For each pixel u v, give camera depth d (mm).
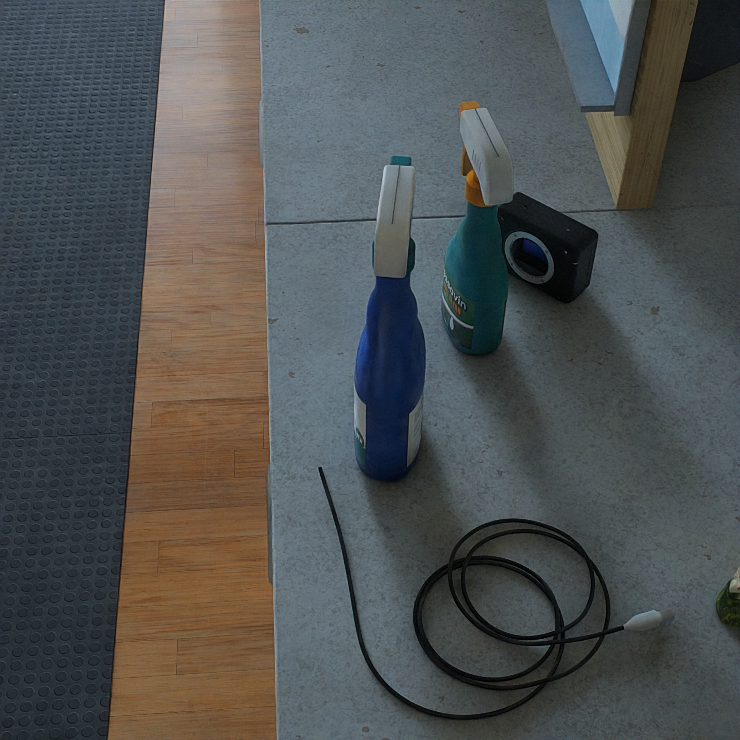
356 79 1483
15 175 2760
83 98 2968
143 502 2140
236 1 3289
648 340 1182
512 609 974
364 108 1442
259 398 2309
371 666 934
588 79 1274
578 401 1127
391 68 1500
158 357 2380
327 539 1019
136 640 1952
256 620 1979
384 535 1022
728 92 1471
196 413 2282
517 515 1038
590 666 940
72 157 2807
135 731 1846
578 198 1330
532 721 908
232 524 2109
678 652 949
